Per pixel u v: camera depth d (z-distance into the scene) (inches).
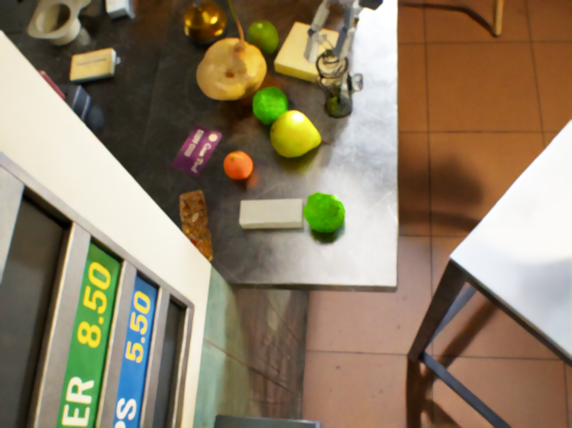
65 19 42.58
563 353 27.28
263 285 31.52
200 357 26.58
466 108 74.88
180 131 35.62
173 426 20.09
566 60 75.01
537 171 29.93
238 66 32.51
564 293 27.53
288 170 33.42
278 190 33.08
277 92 32.65
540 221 28.97
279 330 48.86
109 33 41.40
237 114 35.34
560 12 77.83
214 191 33.74
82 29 42.03
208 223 33.01
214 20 36.38
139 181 34.84
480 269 28.64
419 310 66.75
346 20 27.28
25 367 11.87
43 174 13.58
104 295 15.07
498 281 28.28
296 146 31.63
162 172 34.79
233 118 35.31
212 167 34.33
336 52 28.70
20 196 11.03
